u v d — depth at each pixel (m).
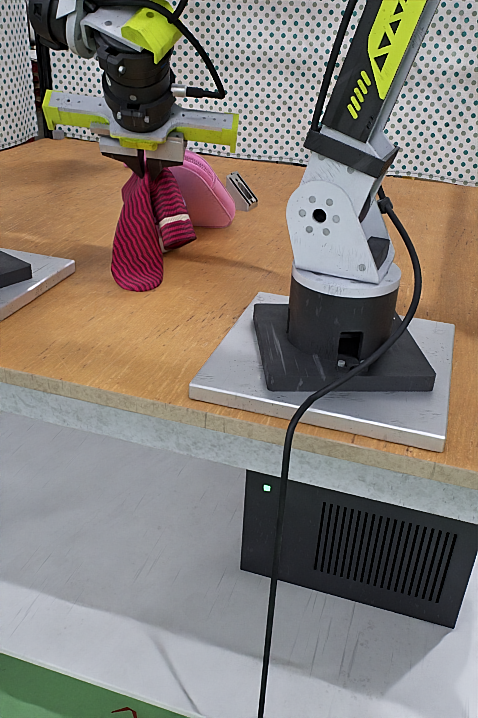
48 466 1.248
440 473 0.501
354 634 0.951
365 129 0.483
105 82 0.592
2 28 1.266
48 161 1.260
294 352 0.574
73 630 0.936
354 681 0.886
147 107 0.584
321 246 0.536
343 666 0.905
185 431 0.572
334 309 0.542
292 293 0.572
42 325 0.664
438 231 0.990
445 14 1.143
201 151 1.387
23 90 1.374
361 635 0.951
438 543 0.902
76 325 0.668
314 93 1.266
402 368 0.558
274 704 0.853
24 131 1.397
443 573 0.923
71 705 1.081
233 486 1.222
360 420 0.516
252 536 1.004
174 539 1.099
